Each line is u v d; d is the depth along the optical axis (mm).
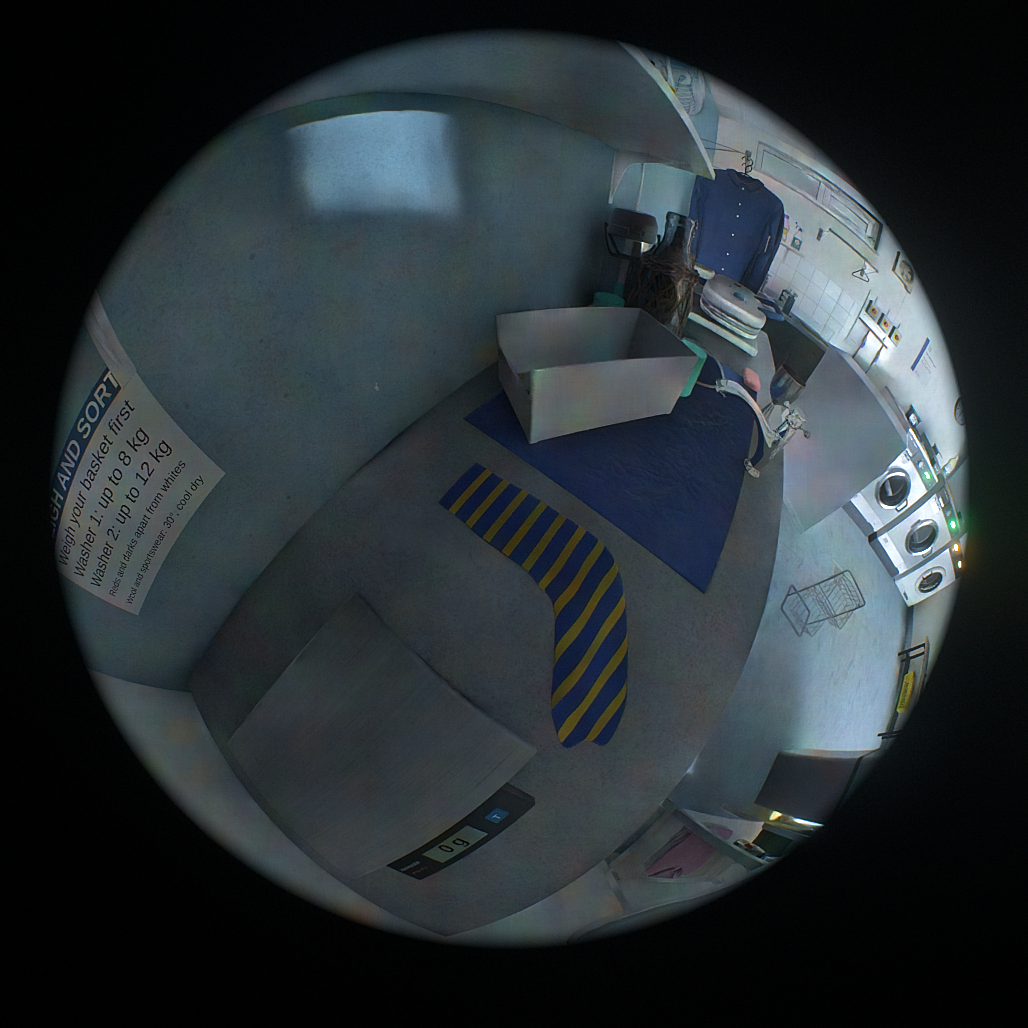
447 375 456
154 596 134
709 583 307
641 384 376
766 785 398
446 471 400
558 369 315
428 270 292
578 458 409
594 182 355
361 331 279
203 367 138
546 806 173
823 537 1154
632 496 376
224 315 131
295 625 277
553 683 257
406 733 186
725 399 501
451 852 114
